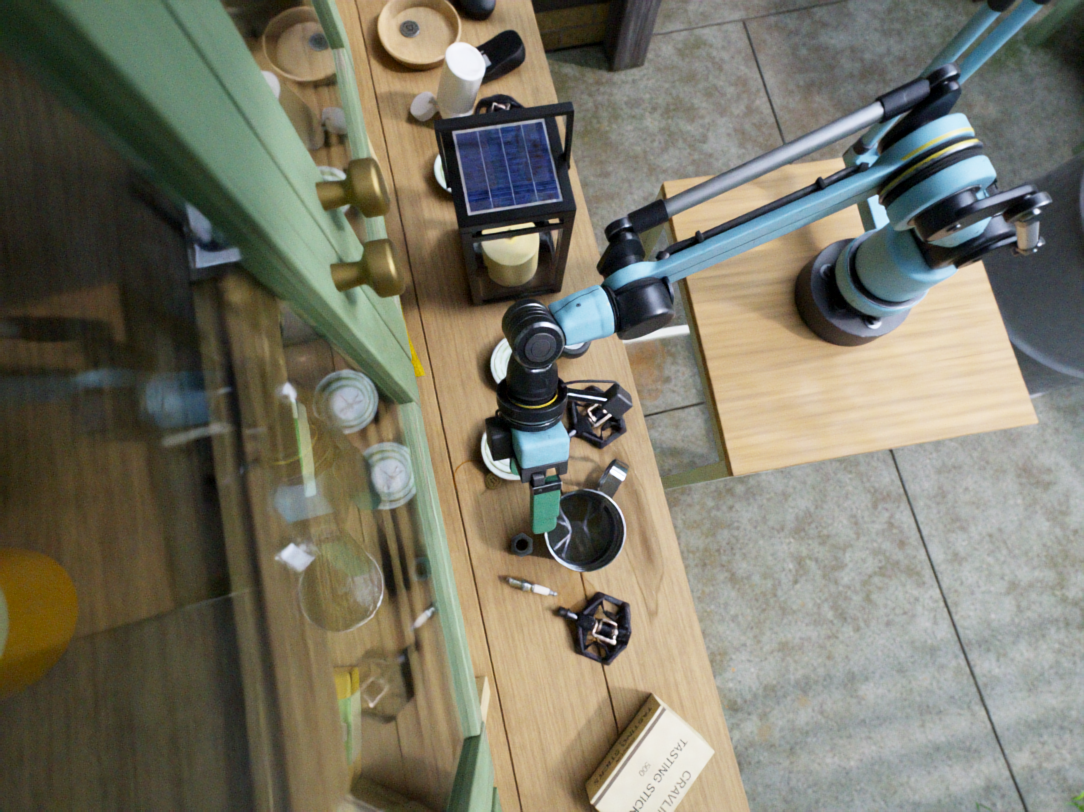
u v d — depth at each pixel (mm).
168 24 152
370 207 279
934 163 395
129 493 213
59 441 215
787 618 1578
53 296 226
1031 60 1982
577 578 748
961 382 792
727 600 1580
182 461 216
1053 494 1687
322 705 204
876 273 671
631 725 703
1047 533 1663
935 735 1539
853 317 754
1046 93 1959
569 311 445
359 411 474
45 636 190
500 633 729
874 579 1612
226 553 200
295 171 245
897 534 1640
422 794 421
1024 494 1683
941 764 1526
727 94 1902
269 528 203
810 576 1604
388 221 833
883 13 1994
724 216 824
